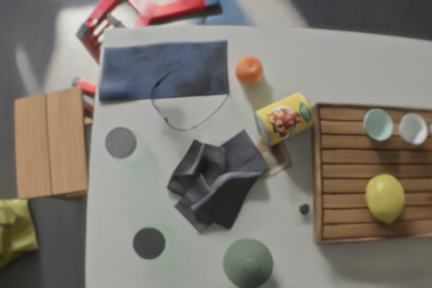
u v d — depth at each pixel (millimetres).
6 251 1249
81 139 1055
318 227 674
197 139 754
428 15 1622
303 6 1625
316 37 796
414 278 692
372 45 792
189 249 713
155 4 1589
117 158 647
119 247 715
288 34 797
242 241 646
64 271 1413
